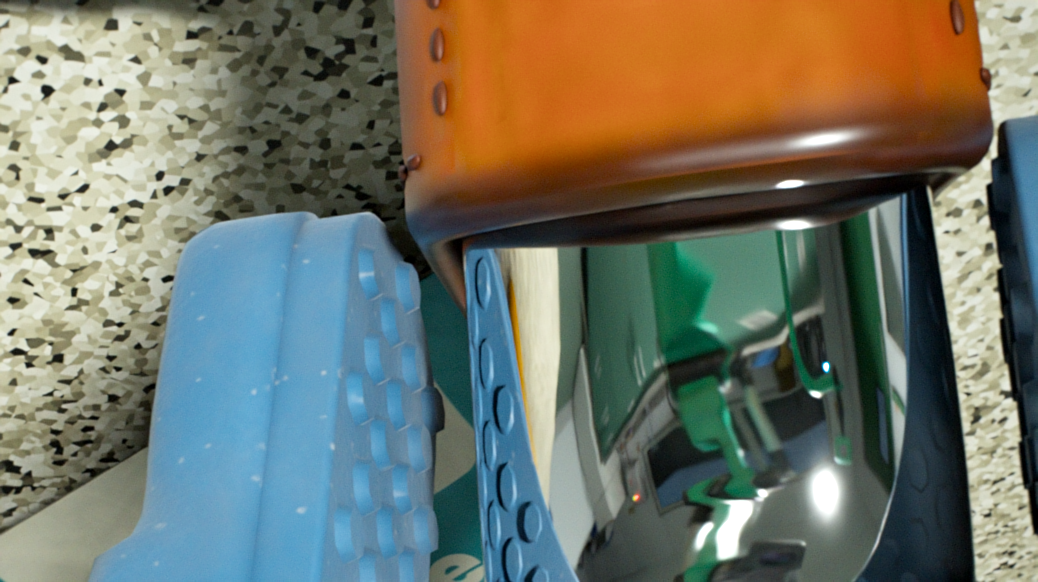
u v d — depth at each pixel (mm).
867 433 88
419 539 109
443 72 98
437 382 348
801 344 89
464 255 103
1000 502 486
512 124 92
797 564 88
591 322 92
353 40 312
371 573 97
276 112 322
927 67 90
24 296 347
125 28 300
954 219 385
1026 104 360
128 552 94
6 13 293
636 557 90
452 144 96
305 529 93
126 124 317
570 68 91
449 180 95
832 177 88
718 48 89
